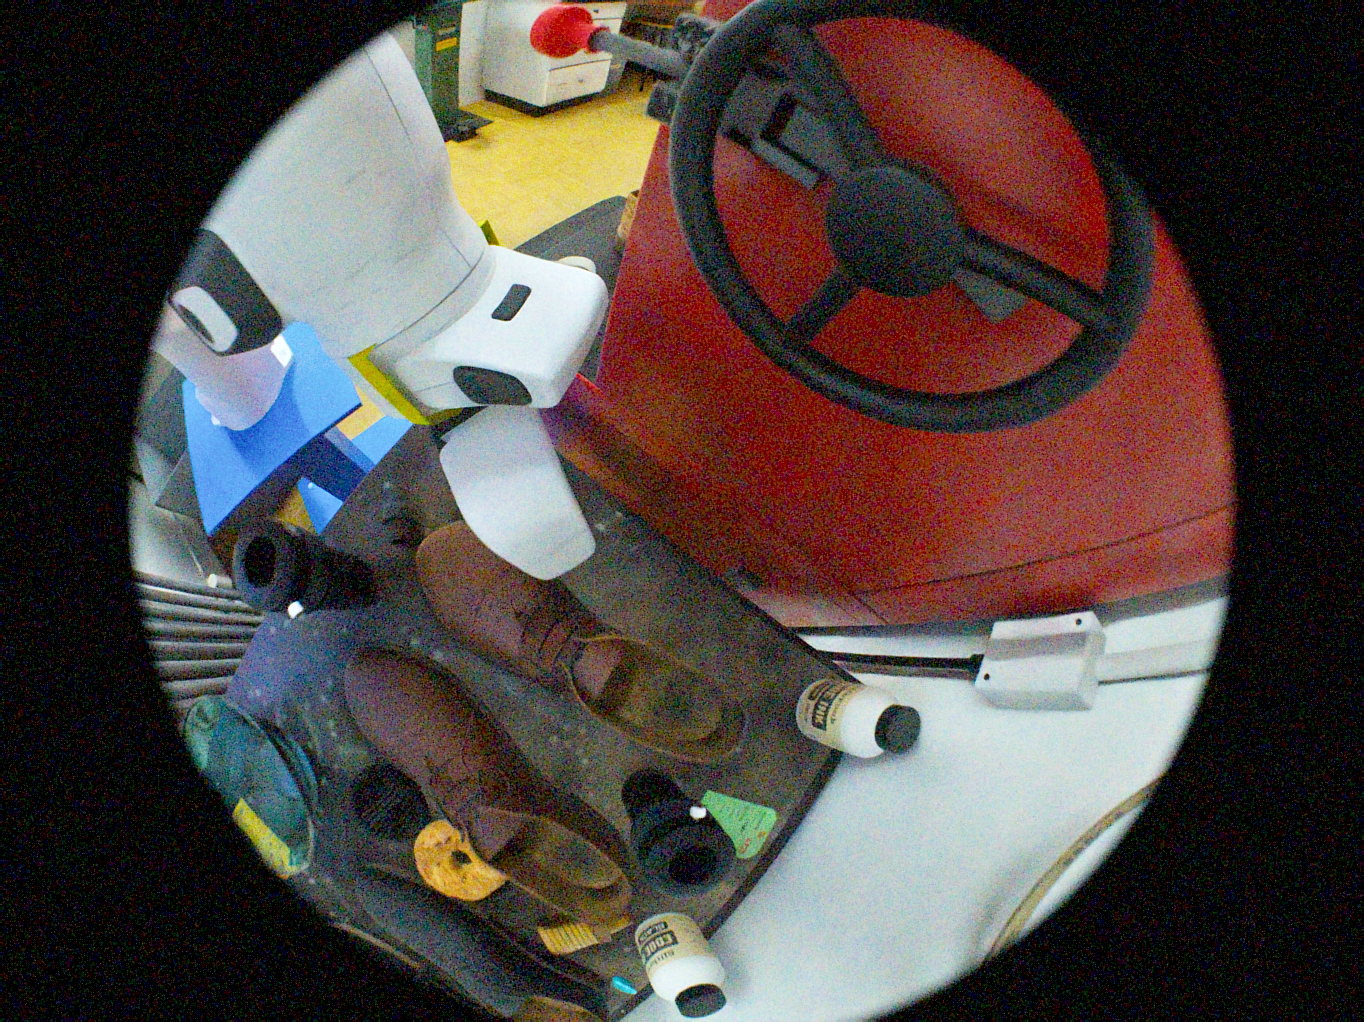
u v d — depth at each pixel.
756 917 0.280
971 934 0.121
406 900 0.185
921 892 0.186
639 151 1.797
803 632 0.673
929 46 0.066
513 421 0.192
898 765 0.317
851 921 0.207
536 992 0.159
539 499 0.180
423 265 0.115
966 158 0.098
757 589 0.559
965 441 0.206
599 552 0.361
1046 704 0.210
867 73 0.090
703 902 0.288
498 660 0.284
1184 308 0.065
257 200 0.054
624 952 0.248
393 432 1.083
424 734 0.237
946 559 0.294
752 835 0.323
